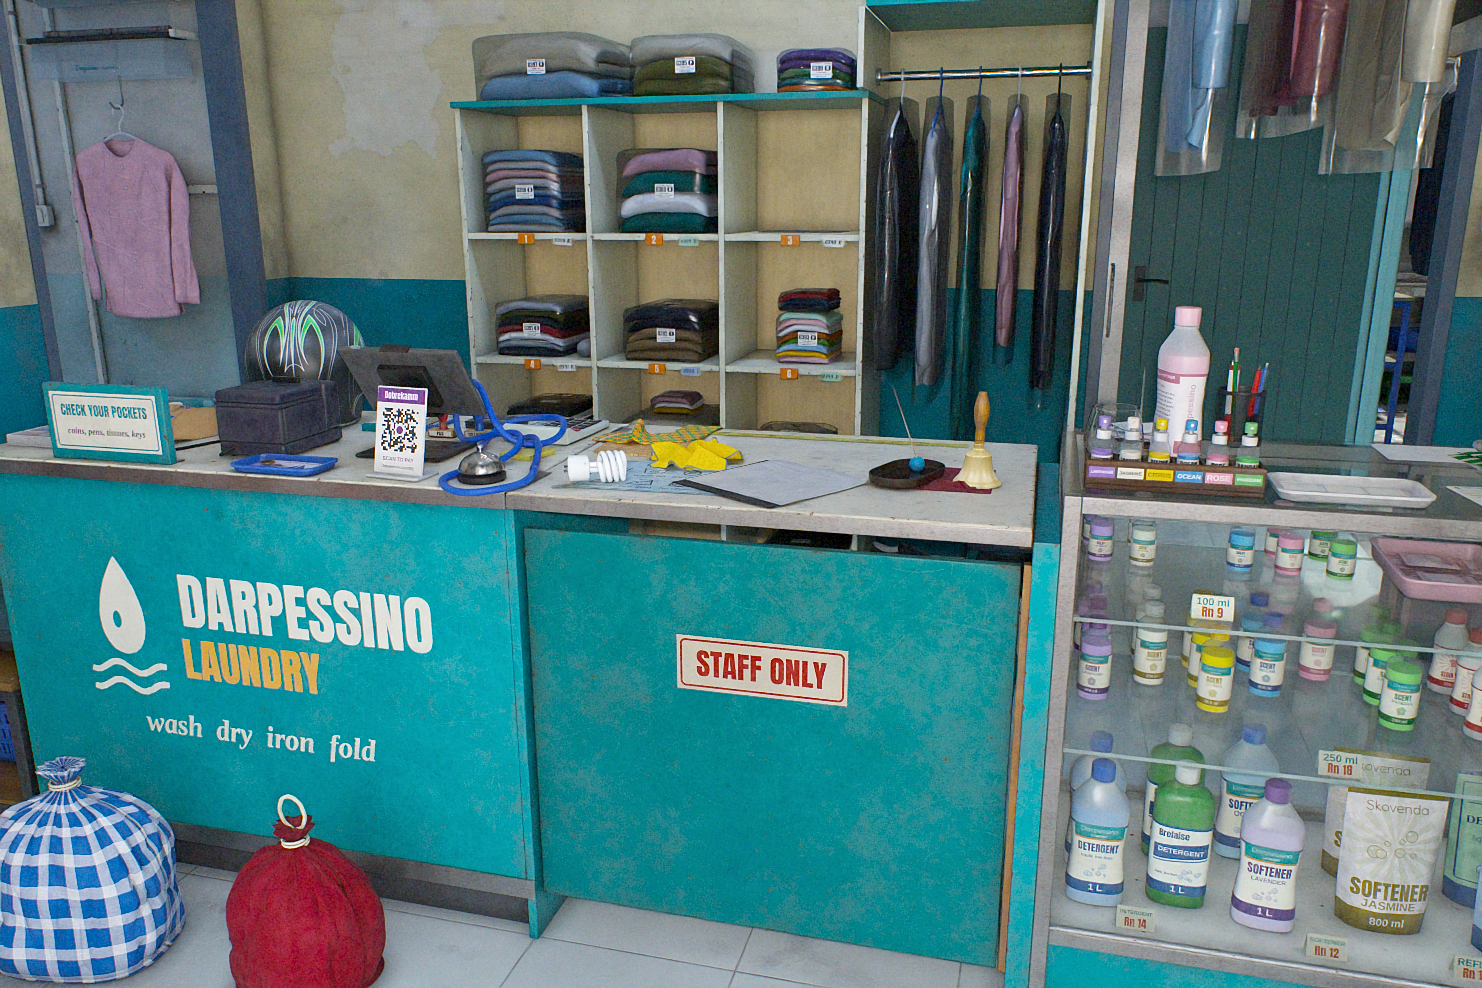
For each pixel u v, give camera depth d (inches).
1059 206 114.45
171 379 172.72
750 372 131.71
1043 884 72.65
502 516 76.34
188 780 89.97
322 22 151.63
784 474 77.86
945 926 76.28
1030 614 68.39
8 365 119.34
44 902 78.10
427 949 83.62
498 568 77.46
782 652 74.33
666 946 83.86
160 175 158.53
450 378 83.14
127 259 163.78
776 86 138.15
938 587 70.40
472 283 138.56
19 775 94.89
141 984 80.01
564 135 146.34
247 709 86.51
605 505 72.47
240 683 86.05
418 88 150.40
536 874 83.59
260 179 155.38
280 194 159.60
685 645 76.10
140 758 90.75
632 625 76.80
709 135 141.41
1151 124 186.96
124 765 91.41
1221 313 191.39
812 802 76.57
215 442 89.20
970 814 73.71
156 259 162.87
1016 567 68.77
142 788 91.52
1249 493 64.46
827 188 139.23
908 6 115.20
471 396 84.32
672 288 147.68
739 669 75.48
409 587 79.78
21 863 78.26
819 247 141.30
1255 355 191.64
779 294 144.14
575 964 81.93
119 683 89.31
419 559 78.97
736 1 136.88
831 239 125.34
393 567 79.71
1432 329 126.28
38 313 122.49
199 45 157.30
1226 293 190.40
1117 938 72.41
